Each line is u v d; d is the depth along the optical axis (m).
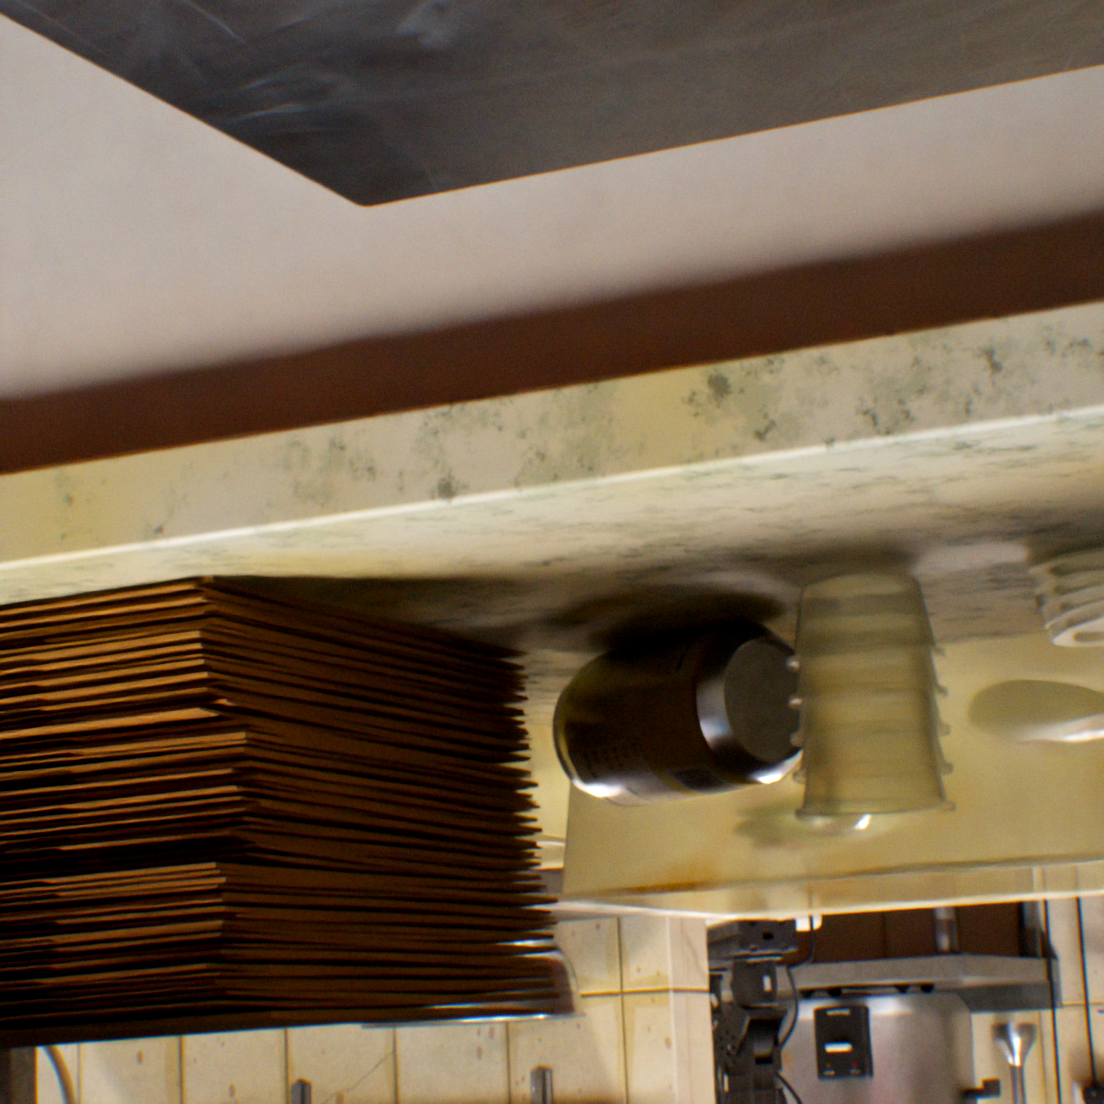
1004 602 1.192
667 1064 3.390
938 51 0.567
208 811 1.033
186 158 1.017
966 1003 5.728
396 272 0.976
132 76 0.558
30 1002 1.046
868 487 0.939
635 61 0.563
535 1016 3.394
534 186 0.958
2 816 1.072
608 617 1.178
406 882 1.125
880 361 0.878
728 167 0.930
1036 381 0.857
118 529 0.985
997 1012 5.726
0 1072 1.636
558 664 1.305
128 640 1.041
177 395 1.006
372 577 1.057
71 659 1.061
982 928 5.760
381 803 1.124
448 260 0.968
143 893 1.027
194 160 1.016
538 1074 3.443
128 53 0.545
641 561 1.053
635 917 3.431
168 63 0.552
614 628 1.208
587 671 1.251
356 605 1.117
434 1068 3.514
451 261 0.968
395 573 1.051
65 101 1.042
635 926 3.430
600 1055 3.426
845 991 5.686
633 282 0.938
